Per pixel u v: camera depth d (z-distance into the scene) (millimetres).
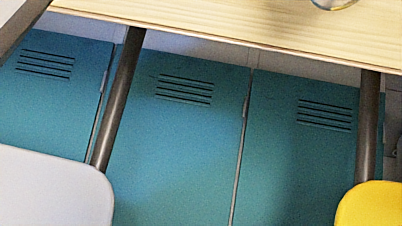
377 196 592
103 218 654
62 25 1494
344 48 230
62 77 1415
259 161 1371
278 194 1342
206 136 1385
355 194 592
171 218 1301
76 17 1506
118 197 1310
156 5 225
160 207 1308
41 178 657
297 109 1432
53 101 1389
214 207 1318
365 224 580
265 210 1325
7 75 1406
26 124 1360
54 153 1338
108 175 1328
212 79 1446
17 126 1356
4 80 1400
